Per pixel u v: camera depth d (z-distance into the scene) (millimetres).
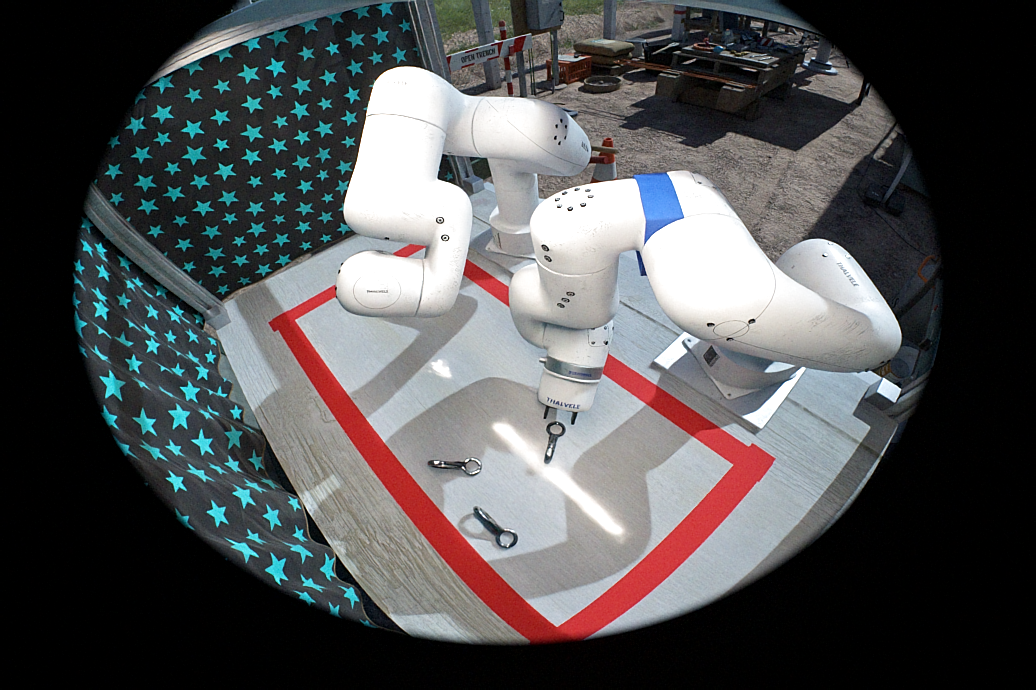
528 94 3525
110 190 508
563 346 469
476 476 485
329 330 693
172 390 447
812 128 2658
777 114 2868
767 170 2263
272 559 311
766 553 369
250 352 673
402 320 693
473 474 482
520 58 3124
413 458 510
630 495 448
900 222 1812
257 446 519
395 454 516
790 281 221
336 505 469
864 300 294
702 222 247
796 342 235
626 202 282
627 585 372
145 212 578
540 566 399
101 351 348
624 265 736
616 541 410
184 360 526
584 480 468
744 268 217
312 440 540
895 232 1760
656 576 374
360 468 505
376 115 327
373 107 329
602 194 290
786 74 2879
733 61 2516
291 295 772
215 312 711
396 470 499
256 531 351
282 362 650
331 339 677
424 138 337
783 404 504
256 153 655
